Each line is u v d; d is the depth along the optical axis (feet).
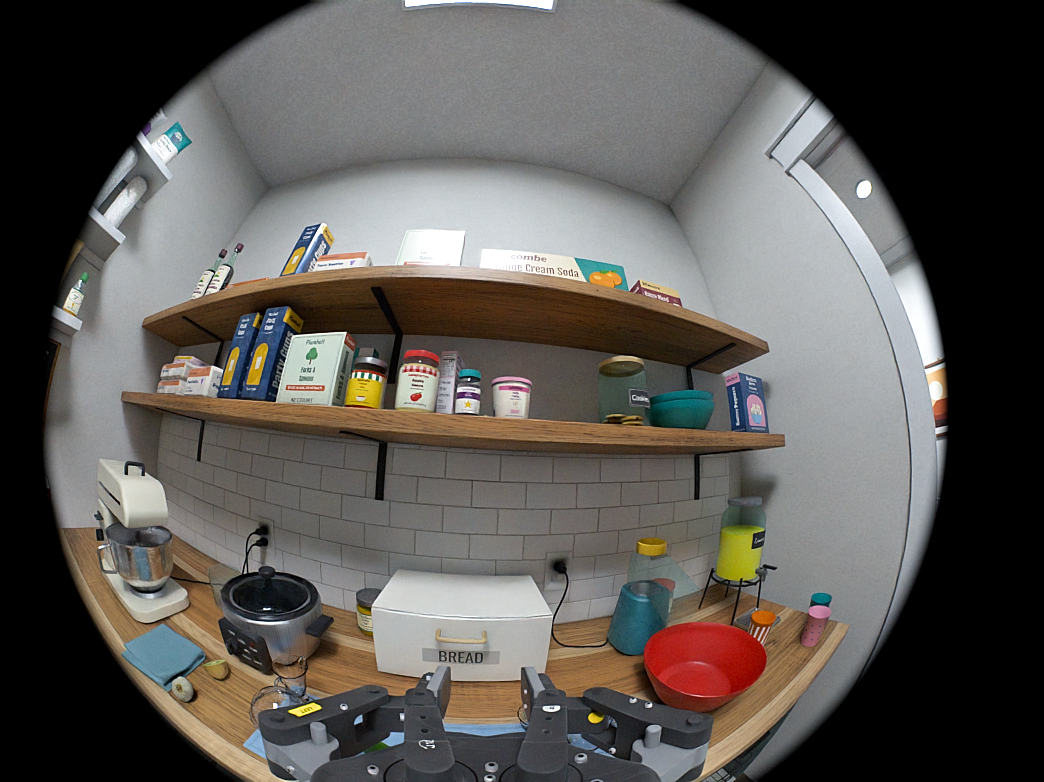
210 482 1.956
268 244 2.686
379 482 2.193
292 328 1.758
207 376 1.459
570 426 1.539
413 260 1.850
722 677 0.743
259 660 0.729
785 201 1.228
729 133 1.454
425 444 2.267
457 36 0.985
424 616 1.322
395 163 3.215
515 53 1.301
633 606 1.556
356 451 2.242
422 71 1.553
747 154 1.397
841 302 0.964
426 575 1.953
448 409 1.951
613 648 1.545
